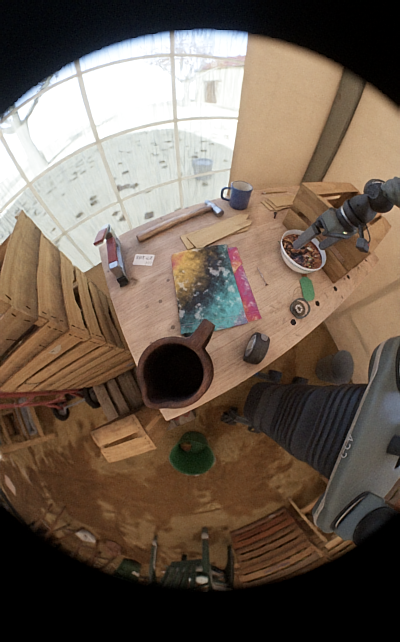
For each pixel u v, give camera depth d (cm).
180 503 79.2
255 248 51.5
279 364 122.5
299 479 85.3
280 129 41.9
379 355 25.2
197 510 76.3
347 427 27.4
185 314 42.9
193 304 44.0
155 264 48.7
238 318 43.4
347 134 31.7
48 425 92.9
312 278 48.9
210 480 89.8
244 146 48.9
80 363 50.3
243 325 43.4
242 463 95.6
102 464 88.0
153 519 67.9
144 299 45.1
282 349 41.6
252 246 51.7
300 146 52.8
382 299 68.8
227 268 47.7
